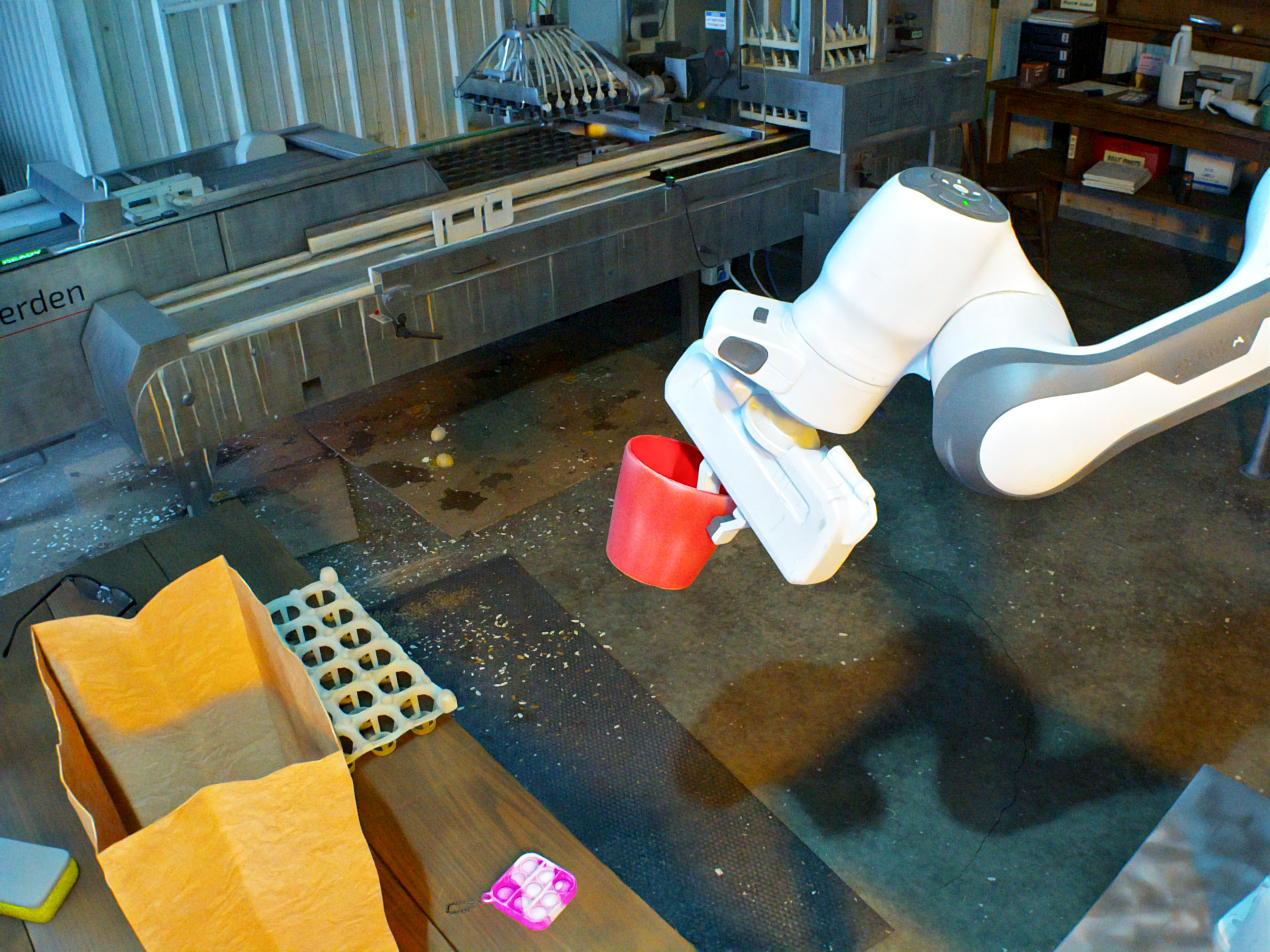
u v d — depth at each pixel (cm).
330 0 352.4
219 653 80.6
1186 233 455.1
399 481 302.2
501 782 102.8
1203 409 55.5
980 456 57.3
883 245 60.4
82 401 230.0
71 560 272.2
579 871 92.9
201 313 226.1
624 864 181.7
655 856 183.0
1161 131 380.1
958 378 58.0
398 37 375.2
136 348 197.9
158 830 55.3
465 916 88.9
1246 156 357.6
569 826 189.9
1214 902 88.4
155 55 320.4
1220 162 394.4
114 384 205.1
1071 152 420.2
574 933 87.0
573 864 93.6
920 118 304.0
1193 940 85.2
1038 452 56.0
